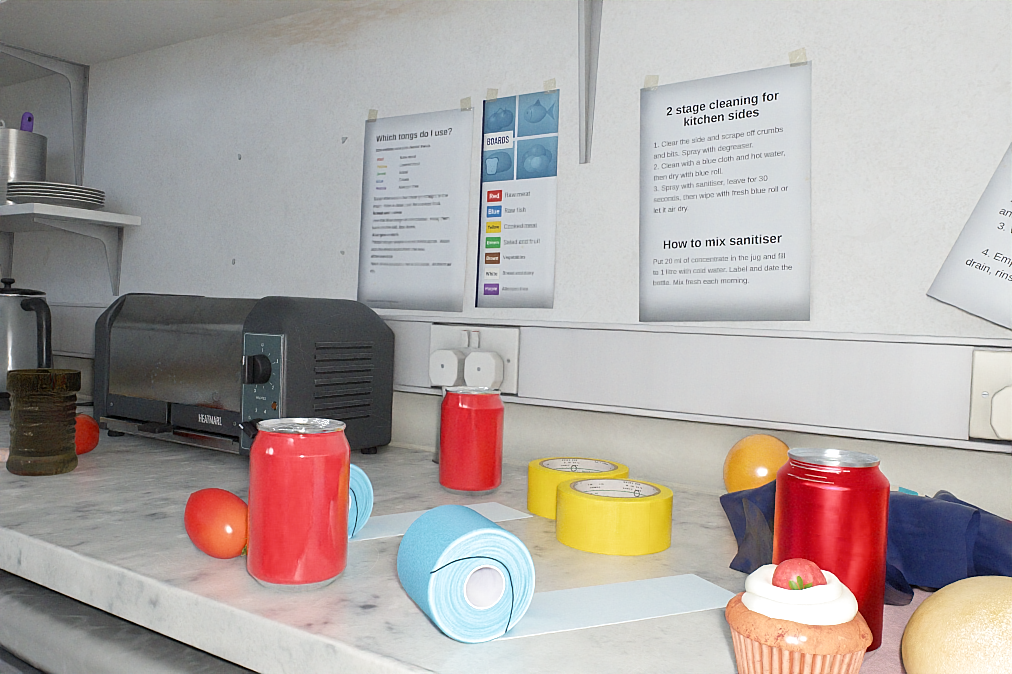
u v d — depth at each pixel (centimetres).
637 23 103.4
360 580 61.6
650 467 101.7
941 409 80.7
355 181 129.5
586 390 102.0
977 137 83.1
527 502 86.2
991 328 82.5
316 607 55.7
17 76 180.1
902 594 54.9
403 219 123.7
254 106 142.4
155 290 157.8
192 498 65.6
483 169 115.8
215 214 148.0
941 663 40.9
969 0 83.4
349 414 109.4
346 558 61.2
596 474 82.0
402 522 78.6
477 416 90.5
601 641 51.6
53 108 177.9
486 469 91.1
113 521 75.4
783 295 93.1
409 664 47.2
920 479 85.3
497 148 114.6
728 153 96.9
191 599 57.1
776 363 89.5
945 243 84.7
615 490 79.5
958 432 79.9
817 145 91.7
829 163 91.0
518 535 75.9
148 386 115.4
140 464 102.4
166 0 132.2
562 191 109.3
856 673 41.8
